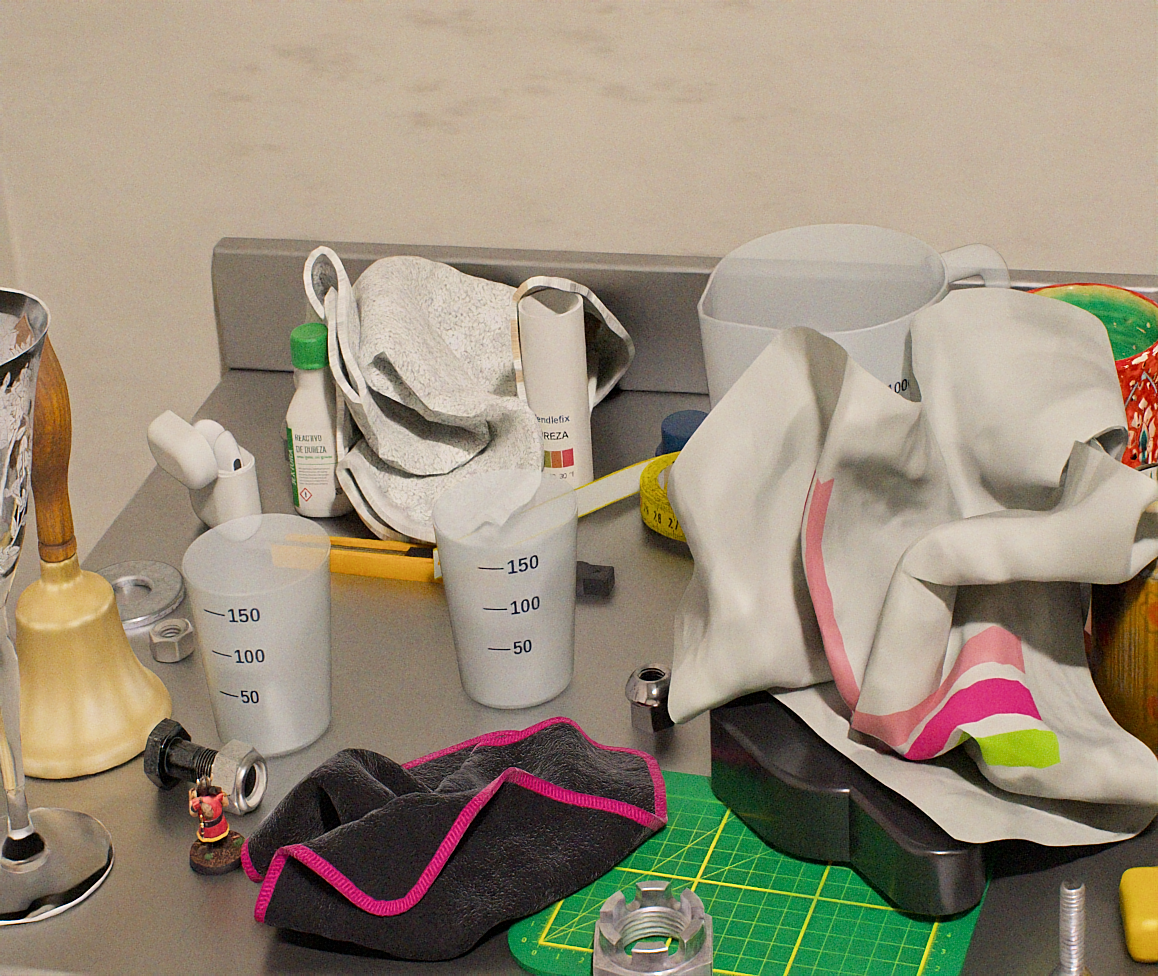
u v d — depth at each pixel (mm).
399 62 1506
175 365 1609
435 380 1385
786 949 1101
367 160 1531
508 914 1119
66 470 1239
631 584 1350
